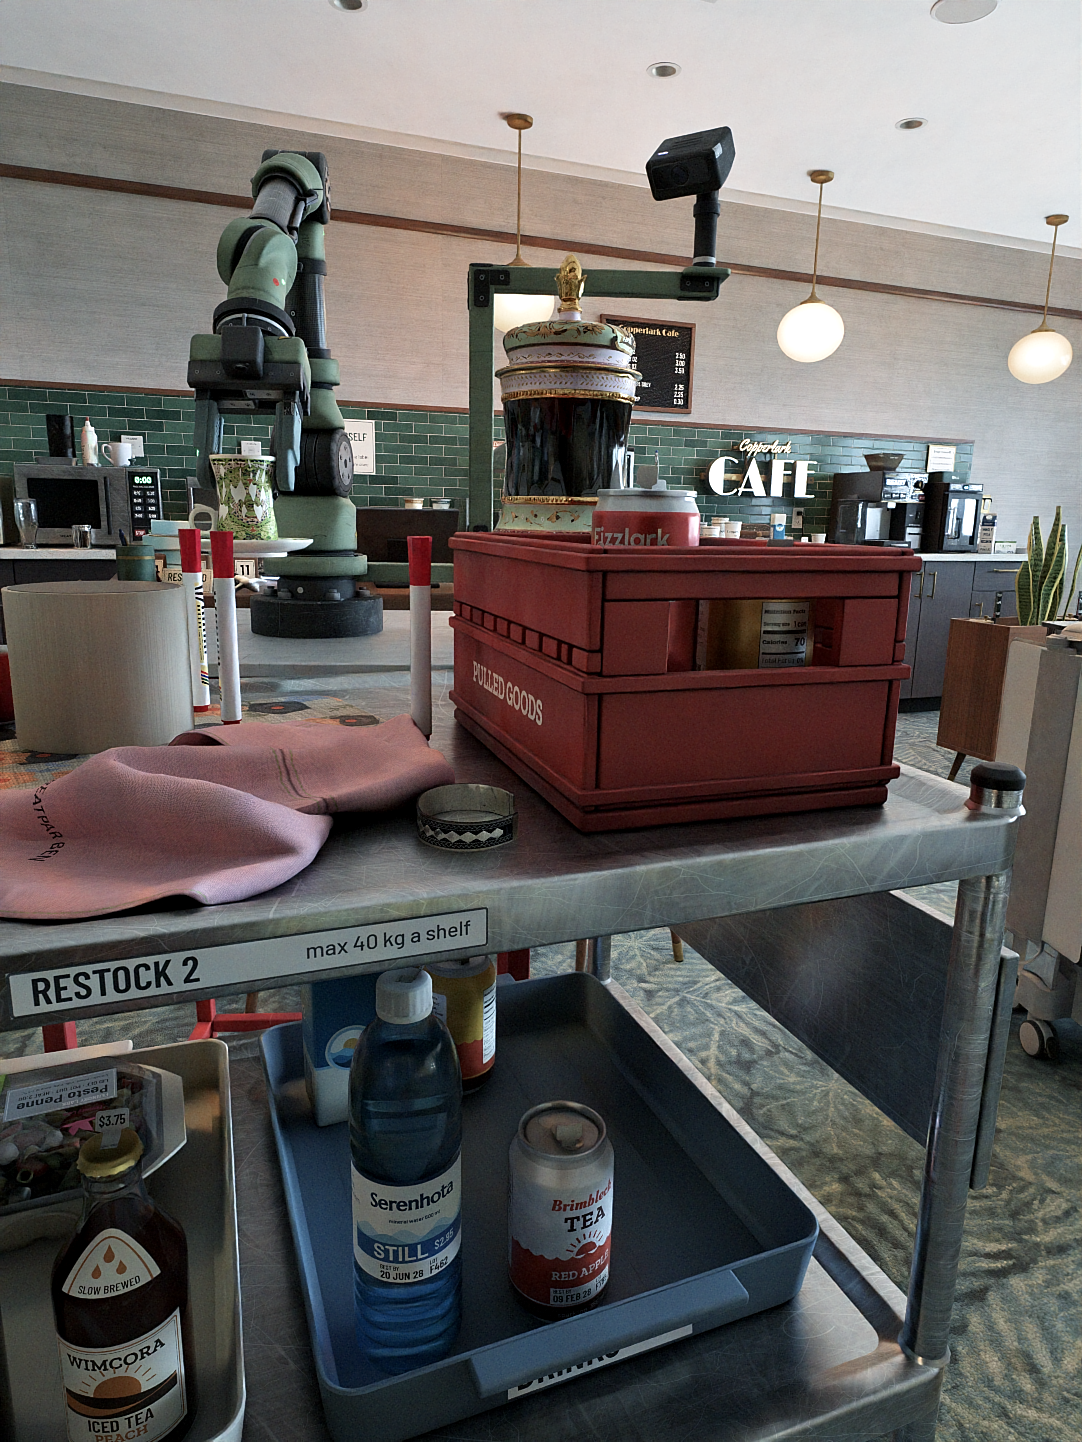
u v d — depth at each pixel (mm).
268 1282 610
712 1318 573
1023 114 3848
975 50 3336
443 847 434
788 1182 699
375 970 359
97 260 3878
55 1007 318
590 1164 555
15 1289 595
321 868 409
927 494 5162
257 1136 752
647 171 1115
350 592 1201
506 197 4425
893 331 5367
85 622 565
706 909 411
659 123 4009
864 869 440
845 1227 1435
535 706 512
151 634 590
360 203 4199
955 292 5467
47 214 3783
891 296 5313
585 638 437
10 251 3763
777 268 5017
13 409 3872
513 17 3178
